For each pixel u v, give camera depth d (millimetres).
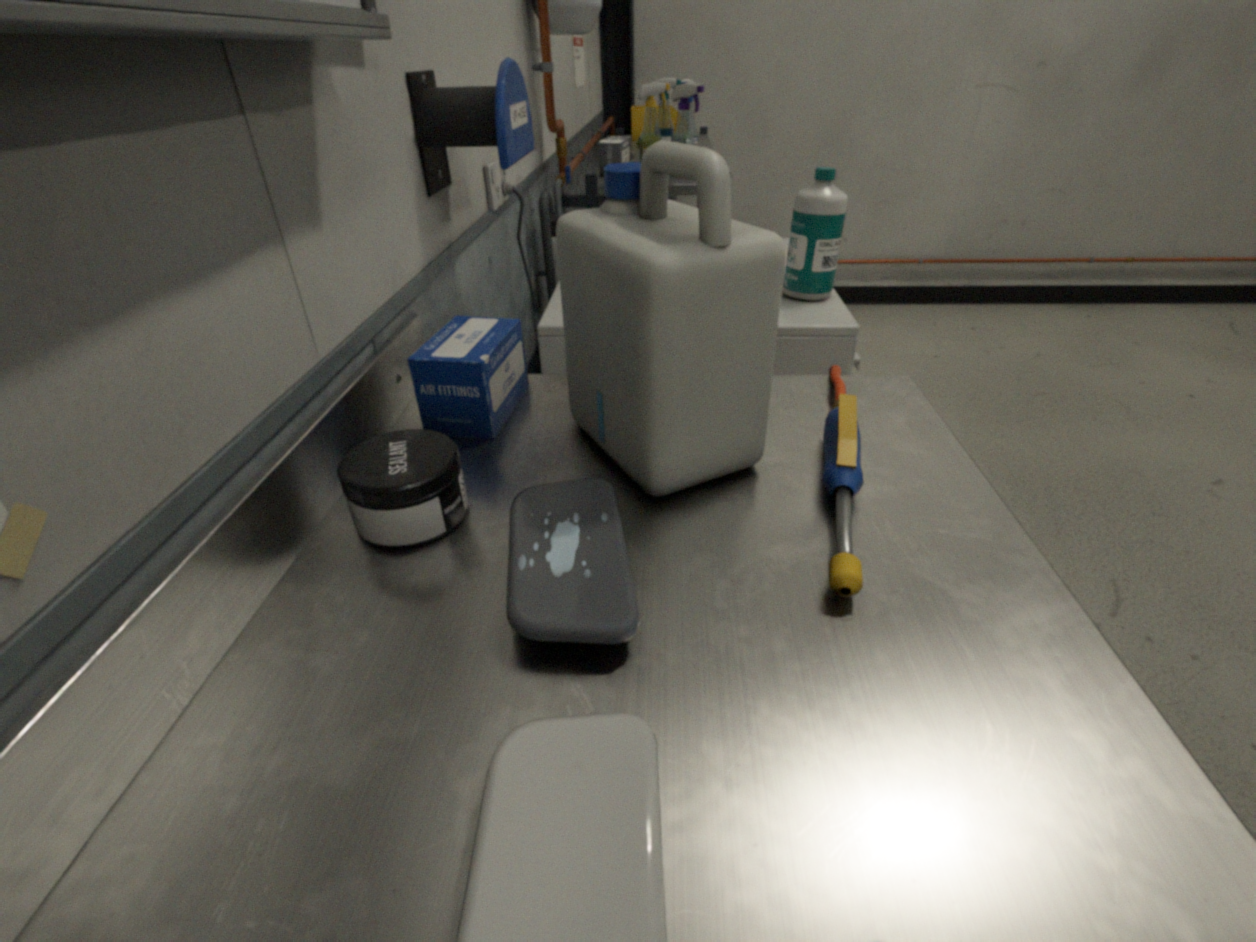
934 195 3323
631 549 524
